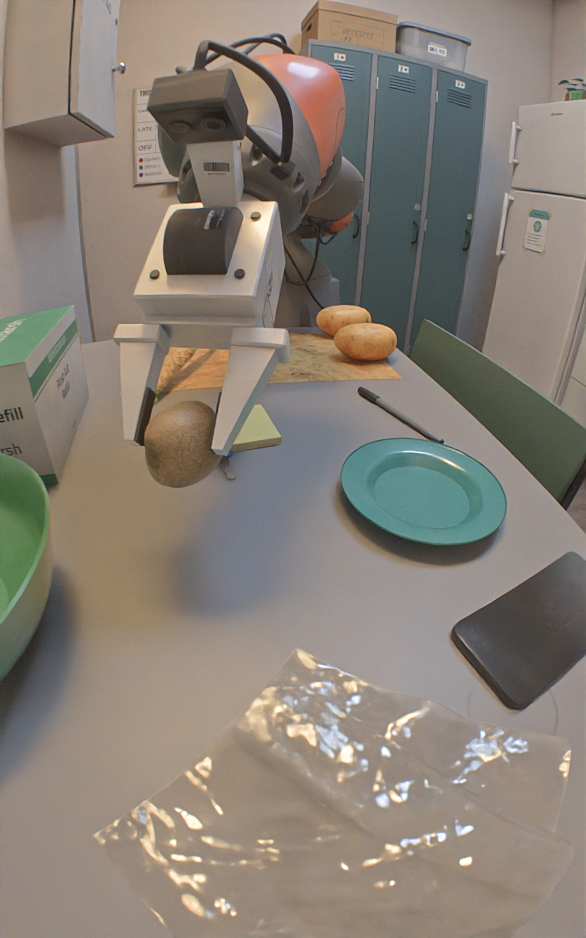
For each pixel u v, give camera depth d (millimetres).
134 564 292
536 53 1493
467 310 2576
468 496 364
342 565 302
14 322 400
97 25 453
